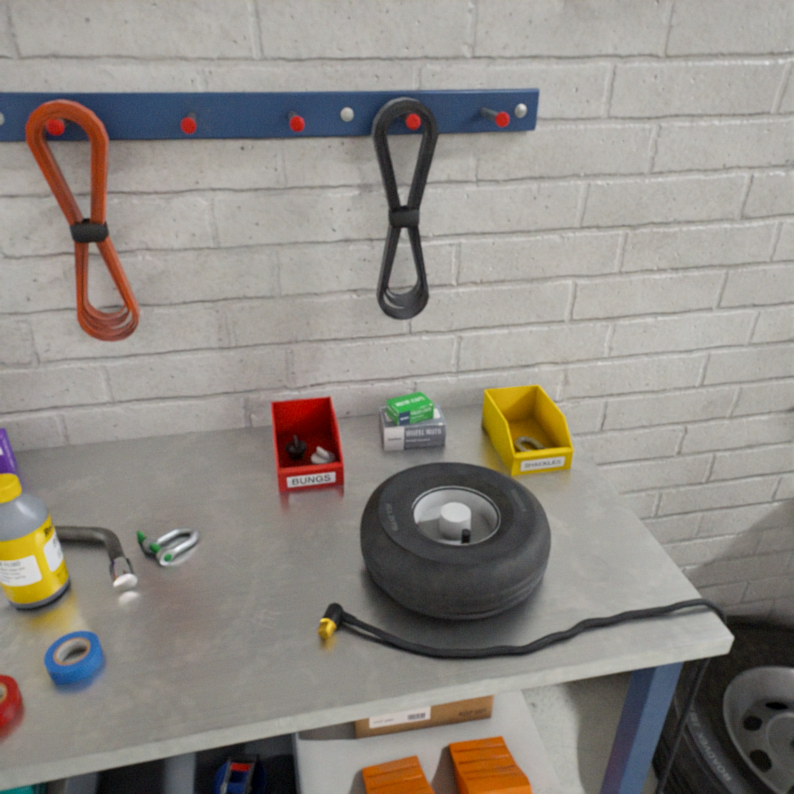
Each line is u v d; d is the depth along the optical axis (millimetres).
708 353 1357
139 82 918
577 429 1387
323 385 1211
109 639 806
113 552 902
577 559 928
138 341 1099
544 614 843
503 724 1447
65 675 746
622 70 1043
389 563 821
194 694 742
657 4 1006
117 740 696
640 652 795
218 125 949
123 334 1025
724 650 826
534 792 1324
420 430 1139
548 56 1010
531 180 1100
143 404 1157
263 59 934
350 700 736
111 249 965
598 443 1418
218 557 926
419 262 1063
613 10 997
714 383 1400
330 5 919
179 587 878
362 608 848
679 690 1563
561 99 1045
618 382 1347
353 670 769
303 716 725
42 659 782
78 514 1003
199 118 940
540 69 1017
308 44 937
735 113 1115
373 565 847
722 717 1521
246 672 766
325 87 968
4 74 884
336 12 925
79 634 789
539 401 1208
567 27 995
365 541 865
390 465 1116
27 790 1234
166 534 946
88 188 971
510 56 999
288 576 895
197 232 1032
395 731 1422
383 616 837
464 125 1018
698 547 1654
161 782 1333
